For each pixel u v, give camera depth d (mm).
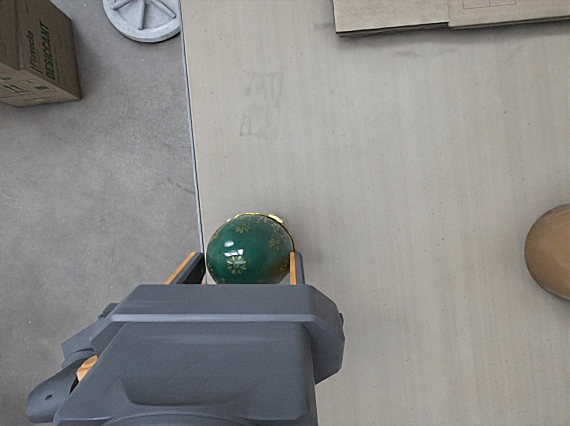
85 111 1151
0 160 1155
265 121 282
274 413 78
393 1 263
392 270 279
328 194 280
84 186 1148
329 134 281
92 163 1149
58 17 1083
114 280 1141
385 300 278
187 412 73
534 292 276
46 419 786
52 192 1150
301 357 97
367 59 281
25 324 1147
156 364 94
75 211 1148
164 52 1148
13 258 1150
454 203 278
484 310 277
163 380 88
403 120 280
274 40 283
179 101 1144
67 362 949
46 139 1153
